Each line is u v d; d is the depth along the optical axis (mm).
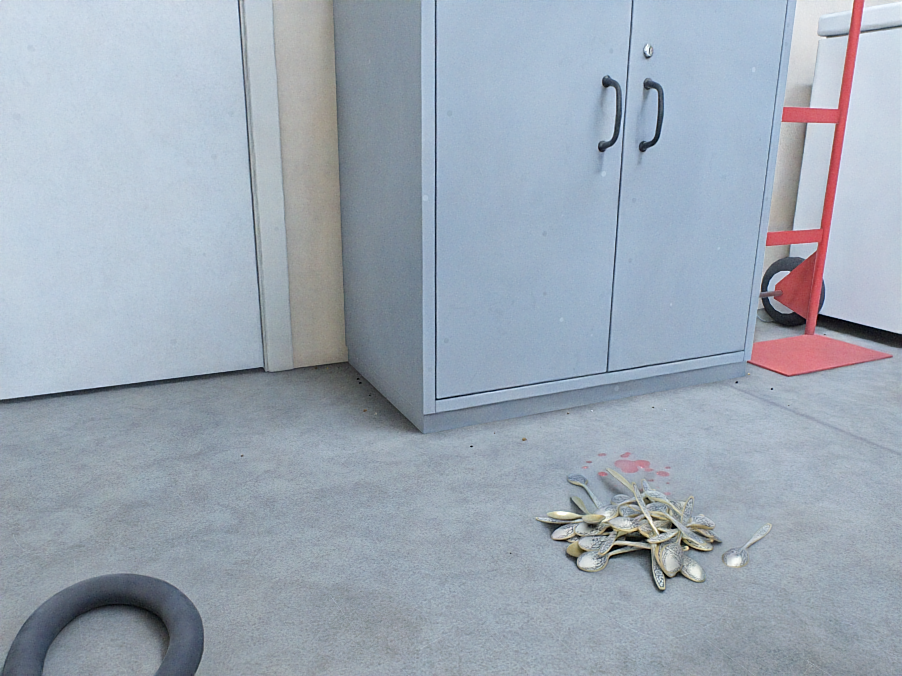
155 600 753
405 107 1151
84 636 737
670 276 1397
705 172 1367
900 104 1712
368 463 1139
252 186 1476
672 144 1316
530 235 1235
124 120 1345
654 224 1346
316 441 1222
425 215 1141
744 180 1416
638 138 1280
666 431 1272
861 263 1851
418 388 1241
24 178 1299
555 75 1177
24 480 1075
